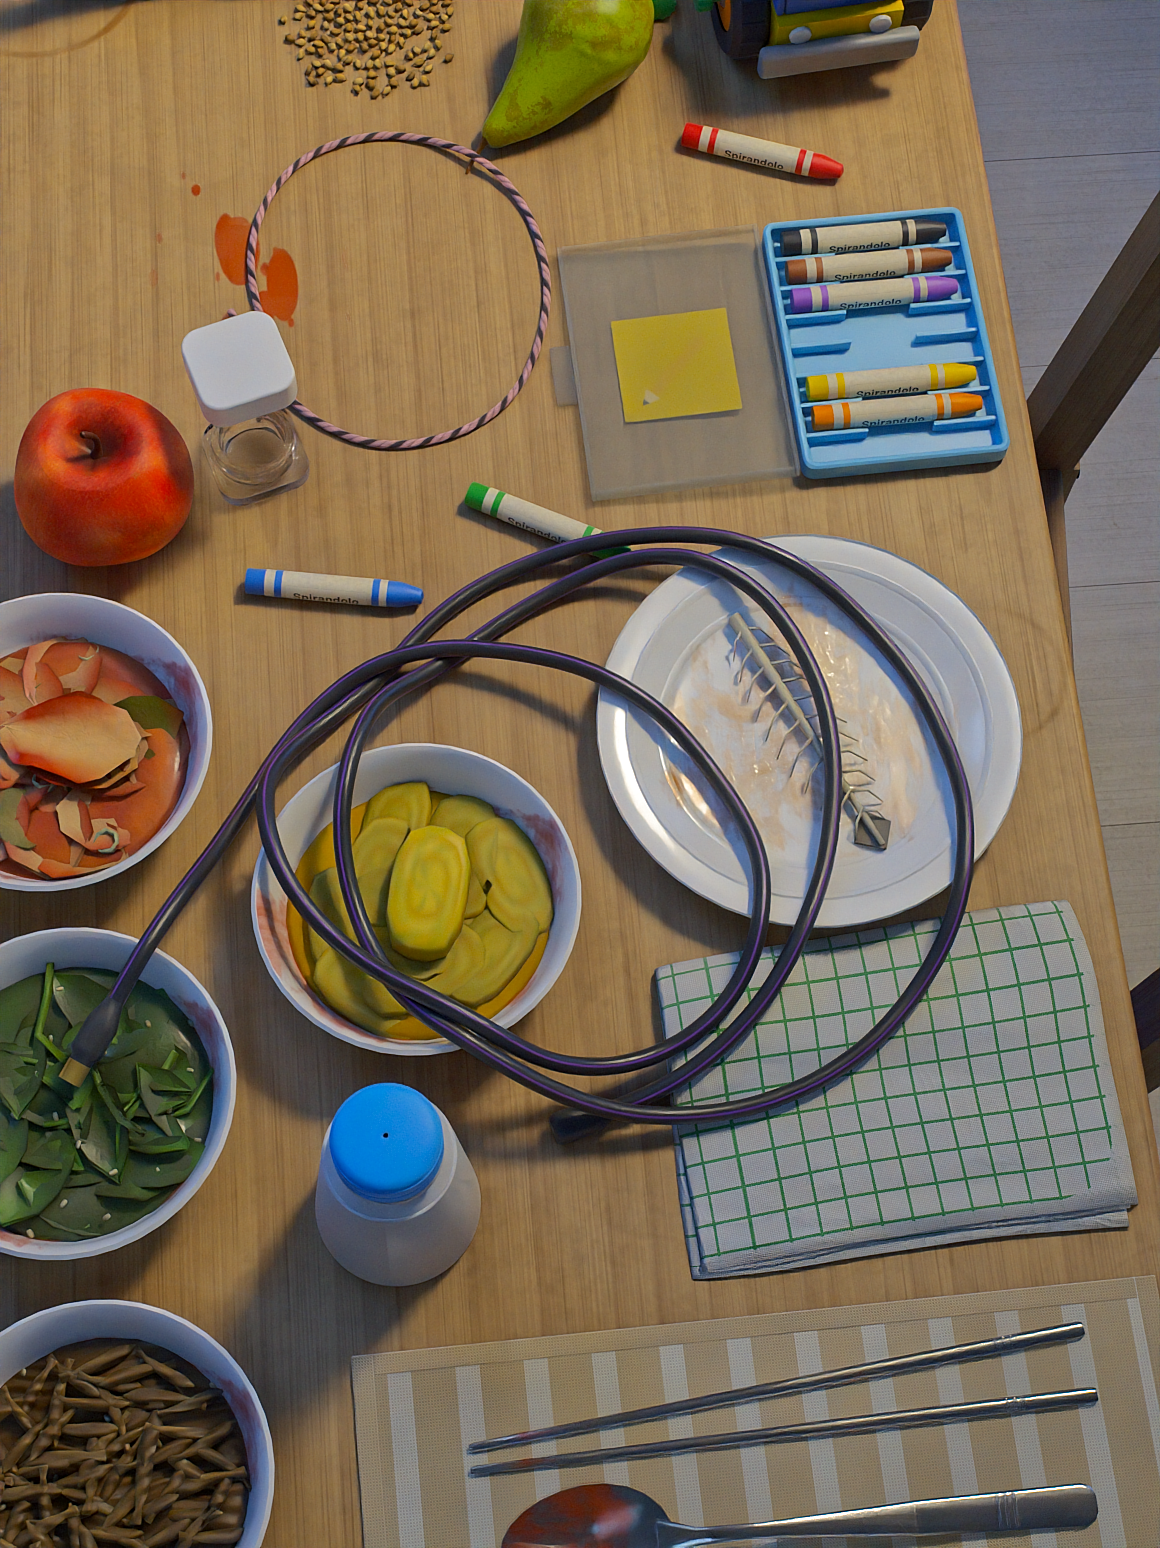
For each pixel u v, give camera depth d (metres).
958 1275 0.933
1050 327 1.947
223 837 0.971
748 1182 0.939
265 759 0.996
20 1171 0.920
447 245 1.094
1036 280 1.963
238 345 0.979
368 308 1.081
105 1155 0.925
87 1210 0.916
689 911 0.983
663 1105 0.954
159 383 1.065
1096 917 0.986
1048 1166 0.943
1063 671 1.025
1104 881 0.992
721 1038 0.947
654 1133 0.950
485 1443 0.902
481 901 0.962
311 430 1.058
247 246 1.091
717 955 0.973
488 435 1.059
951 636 1.011
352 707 1.005
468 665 1.020
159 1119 0.928
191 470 1.012
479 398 1.066
